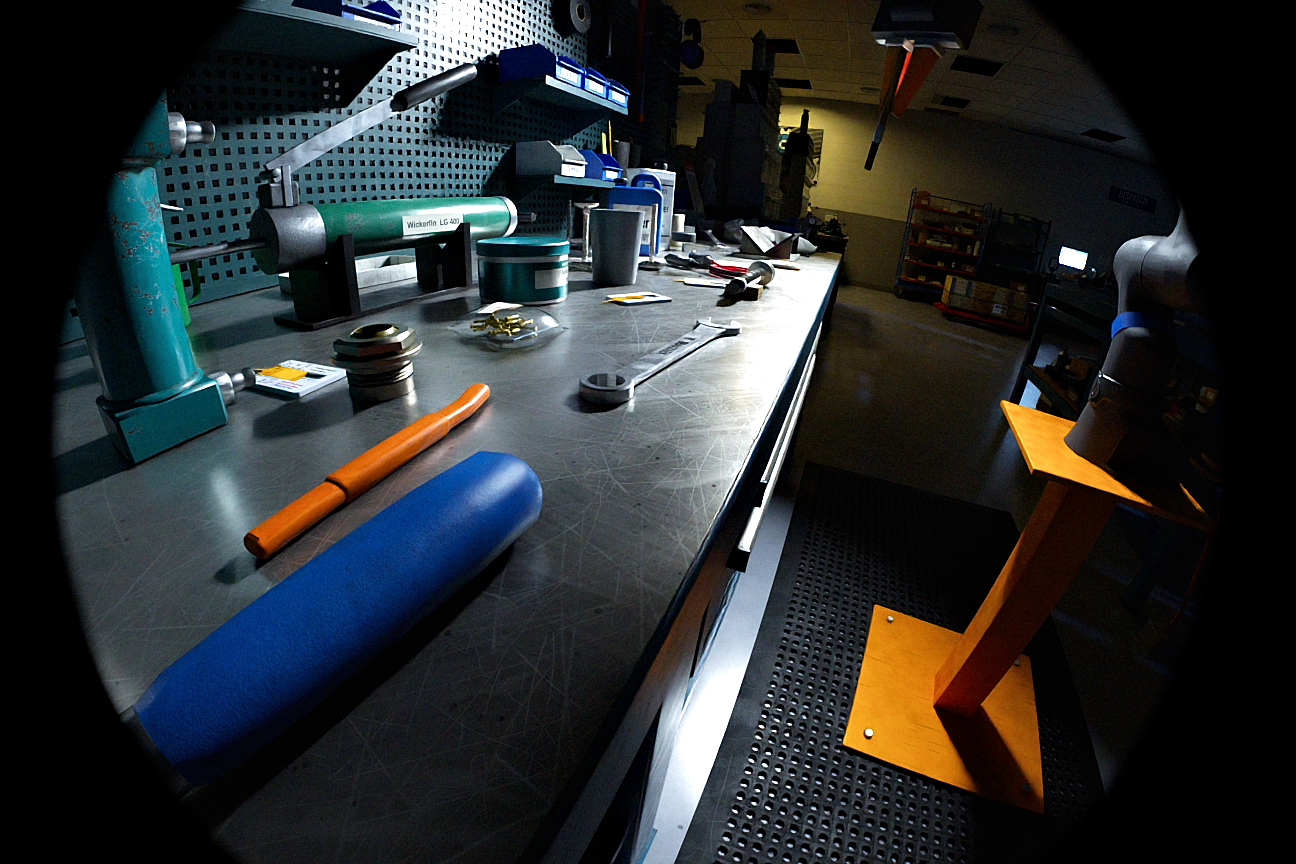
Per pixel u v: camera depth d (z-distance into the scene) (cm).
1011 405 83.3
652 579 14.2
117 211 13.4
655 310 47.6
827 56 483.1
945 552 150.7
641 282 63.3
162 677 6.6
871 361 361.2
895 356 383.5
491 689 10.4
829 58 488.8
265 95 48.5
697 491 18.7
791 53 493.9
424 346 33.5
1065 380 217.4
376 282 56.6
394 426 21.9
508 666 11.0
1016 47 321.3
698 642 49.5
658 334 39.3
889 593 133.0
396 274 59.0
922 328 514.7
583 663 11.3
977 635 86.9
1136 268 53.4
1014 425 73.9
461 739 9.1
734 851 70.6
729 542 20.8
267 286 57.2
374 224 40.8
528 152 95.0
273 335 35.7
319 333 36.2
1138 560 144.4
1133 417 56.4
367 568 10.0
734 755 89.0
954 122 613.6
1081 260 597.5
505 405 24.8
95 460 16.5
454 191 85.2
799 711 98.3
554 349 34.0
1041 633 115.4
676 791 82.2
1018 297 540.8
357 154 63.7
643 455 21.0
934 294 742.5
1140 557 146.1
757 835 73.3
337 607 9.1
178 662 7.0
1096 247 583.9
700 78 663.8
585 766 9.0
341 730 8.8
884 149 680.4
